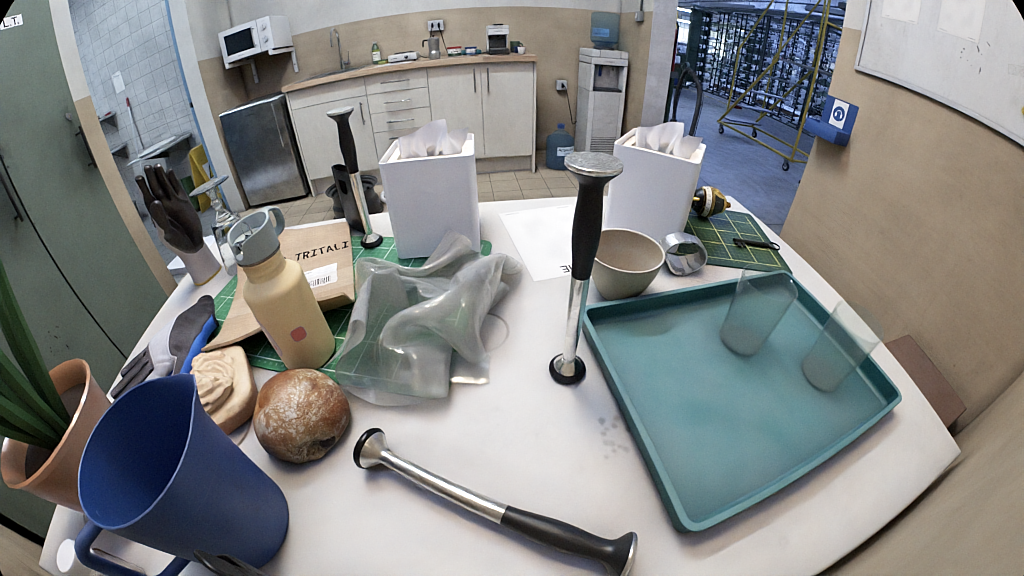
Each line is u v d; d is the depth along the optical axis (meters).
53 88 0.418
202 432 0.169
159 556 0.187
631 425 0.312
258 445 0.298
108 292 0.769
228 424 0.294
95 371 0.678
